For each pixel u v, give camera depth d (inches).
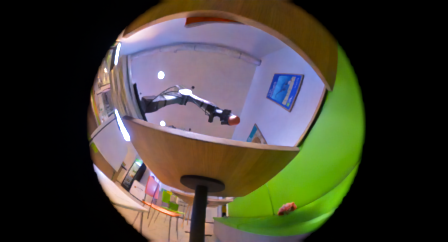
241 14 2.10
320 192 6.67
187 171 10.26
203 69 75.45
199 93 89.13
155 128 6.56
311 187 10.14
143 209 5.41
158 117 102.19
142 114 8.16
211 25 26.27
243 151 7.89
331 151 8.47
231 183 12.49
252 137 58.98
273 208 18.18
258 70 68.63
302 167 16.14
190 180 10.86
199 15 2.29
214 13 2.17
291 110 28.45
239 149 7.72
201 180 10.54
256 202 28.75
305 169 14.82
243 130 83.13
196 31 33.20
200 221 6.25
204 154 8.05
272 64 44.51
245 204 36.11
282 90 34.06
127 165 84.70
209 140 7.38
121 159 11.07
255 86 71.95
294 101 26.35
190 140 7.07
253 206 29.02
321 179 8.43
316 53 2.61
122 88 4.44
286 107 30.76
